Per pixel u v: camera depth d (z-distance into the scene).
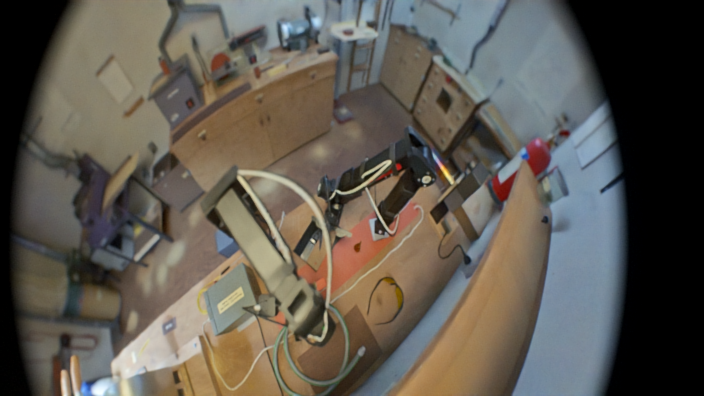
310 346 0.597
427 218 0.752
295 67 1.179
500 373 0.145
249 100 1.146
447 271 0.675
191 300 0.632
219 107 1.034
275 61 1.229
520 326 0.161
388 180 0.810
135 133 0.979
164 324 0.589
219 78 1.087
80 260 0.881
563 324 0.100
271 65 1.206
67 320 0.581
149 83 0.832
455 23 1.180
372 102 2.313
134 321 1.332
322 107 1.648
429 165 0.328
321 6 1.227
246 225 0.252
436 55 1.444
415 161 0.325
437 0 1.185
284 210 1.742
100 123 0.647
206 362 0.537
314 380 0.545
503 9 0.565
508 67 0.891
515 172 0.484
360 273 0.677
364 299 0.647
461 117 1.478
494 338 0.161
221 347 0.584
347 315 0.627
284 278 0.249
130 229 1.500
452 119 1.605
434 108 1.775
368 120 2.172
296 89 1.329
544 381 0.092
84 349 0.764
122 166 0.923
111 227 0.892
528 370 0.129
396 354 0.577
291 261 0.257
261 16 1.061
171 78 0.739
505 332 0.162
